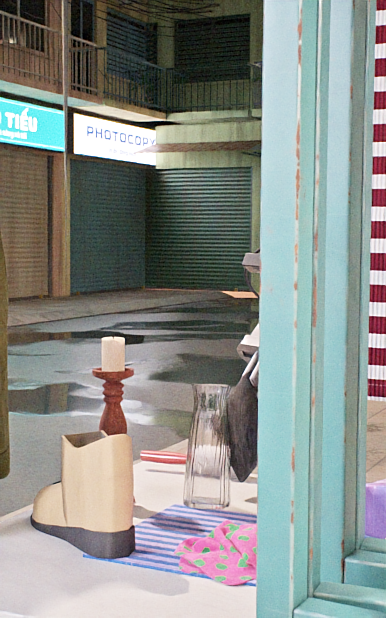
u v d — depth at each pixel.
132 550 1.428
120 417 1.709
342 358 0.832
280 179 0.711
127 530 1.415
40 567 1.388
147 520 1.603
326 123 0.755
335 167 0.826
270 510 0.729
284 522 0.724
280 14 0.705
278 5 0.705
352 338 0.840
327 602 0.738
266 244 0.719
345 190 0.823
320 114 0.738
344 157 0.821
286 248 0.712
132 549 1.428
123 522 1.413
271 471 0.727
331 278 0.833
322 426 0.775
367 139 0.855
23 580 1.336
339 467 0.838
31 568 1.383
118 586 1.314
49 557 1.430
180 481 1.876
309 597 0.761
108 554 1.404
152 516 1.626
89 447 1.408
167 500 1.741
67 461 1.471
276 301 0.718
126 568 1.385
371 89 0.863
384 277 1.075
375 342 1.083
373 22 0.861
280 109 0.708
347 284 0.827
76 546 1.454
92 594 1.285
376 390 1.085
